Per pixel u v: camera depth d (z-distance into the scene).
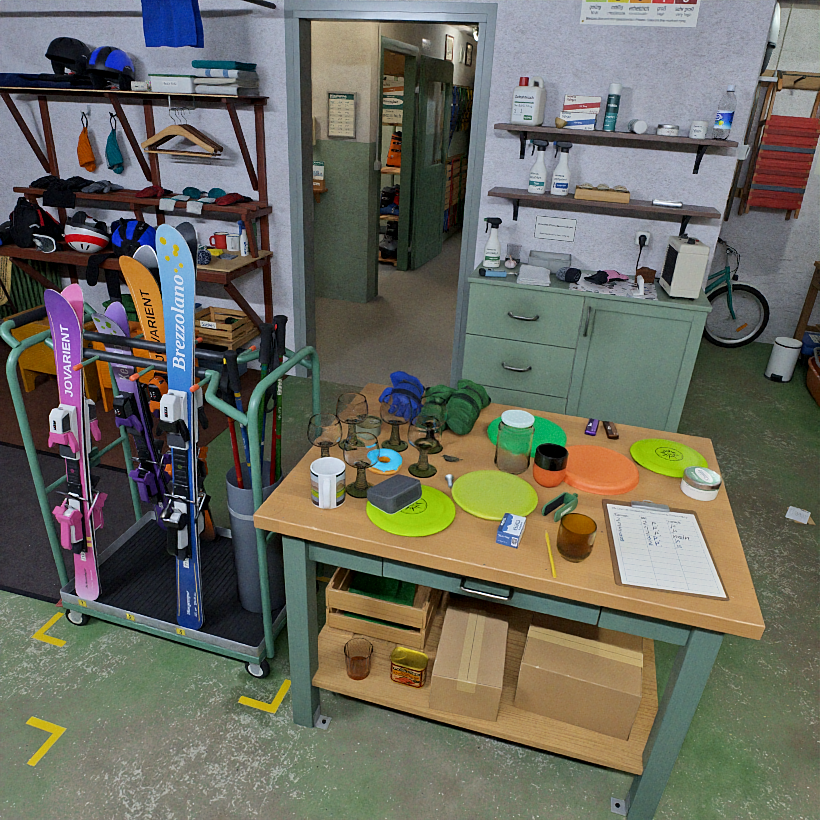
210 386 1.581
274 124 3.375
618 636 1.694
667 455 1.756
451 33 6.686
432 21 2.986
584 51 2.846
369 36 4.559
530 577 1.308
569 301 2.918
